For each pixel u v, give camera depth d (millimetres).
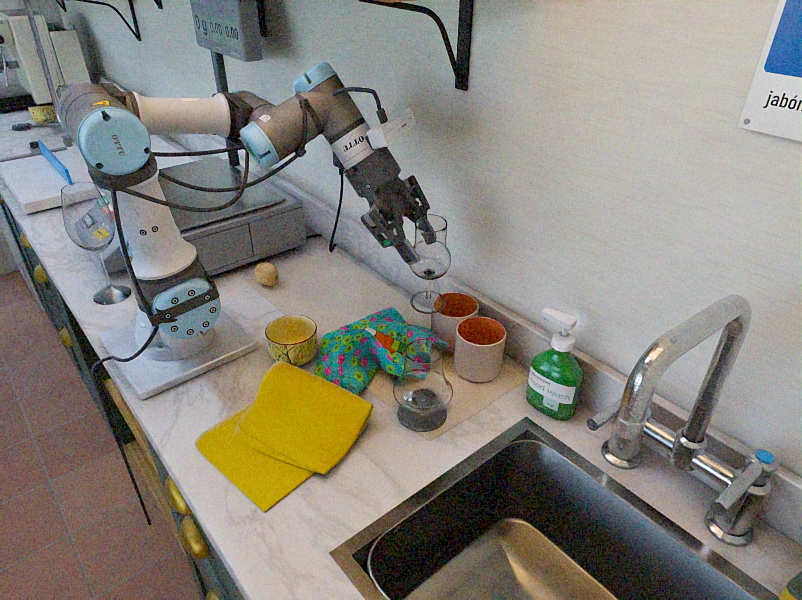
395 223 836
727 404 718
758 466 627
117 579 1587
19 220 1427
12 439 2015
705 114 619
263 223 1204
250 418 847
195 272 793
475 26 818
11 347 2451
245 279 1195
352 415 821
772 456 635
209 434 827
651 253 727
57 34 2220
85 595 1548
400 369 886
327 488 753
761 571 659
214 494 744
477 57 835
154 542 1682
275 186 1311
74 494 1822
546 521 880
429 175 1010
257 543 686
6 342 2480
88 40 2431
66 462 1930
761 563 667
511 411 874
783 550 681
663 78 640
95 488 1842
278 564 663
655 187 692
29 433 2039
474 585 826
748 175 607
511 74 798
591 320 841
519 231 890
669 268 715
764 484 668
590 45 693
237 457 791
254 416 849
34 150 1712
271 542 687
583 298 838
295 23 1171
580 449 811
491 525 903
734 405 711
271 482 757
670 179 674
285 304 1115
